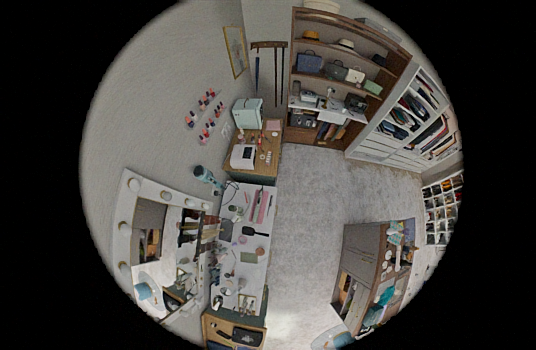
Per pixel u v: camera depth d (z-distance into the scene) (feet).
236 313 1.659
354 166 6.284
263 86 4.870
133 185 0.619
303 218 5.245
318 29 1.865
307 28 1.931
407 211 4.522
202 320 1.002
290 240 4.824
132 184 0.611
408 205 4.690
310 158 6.590
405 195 5.060
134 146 0.741
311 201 5.576
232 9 1.064
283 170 6.330
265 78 4.427
